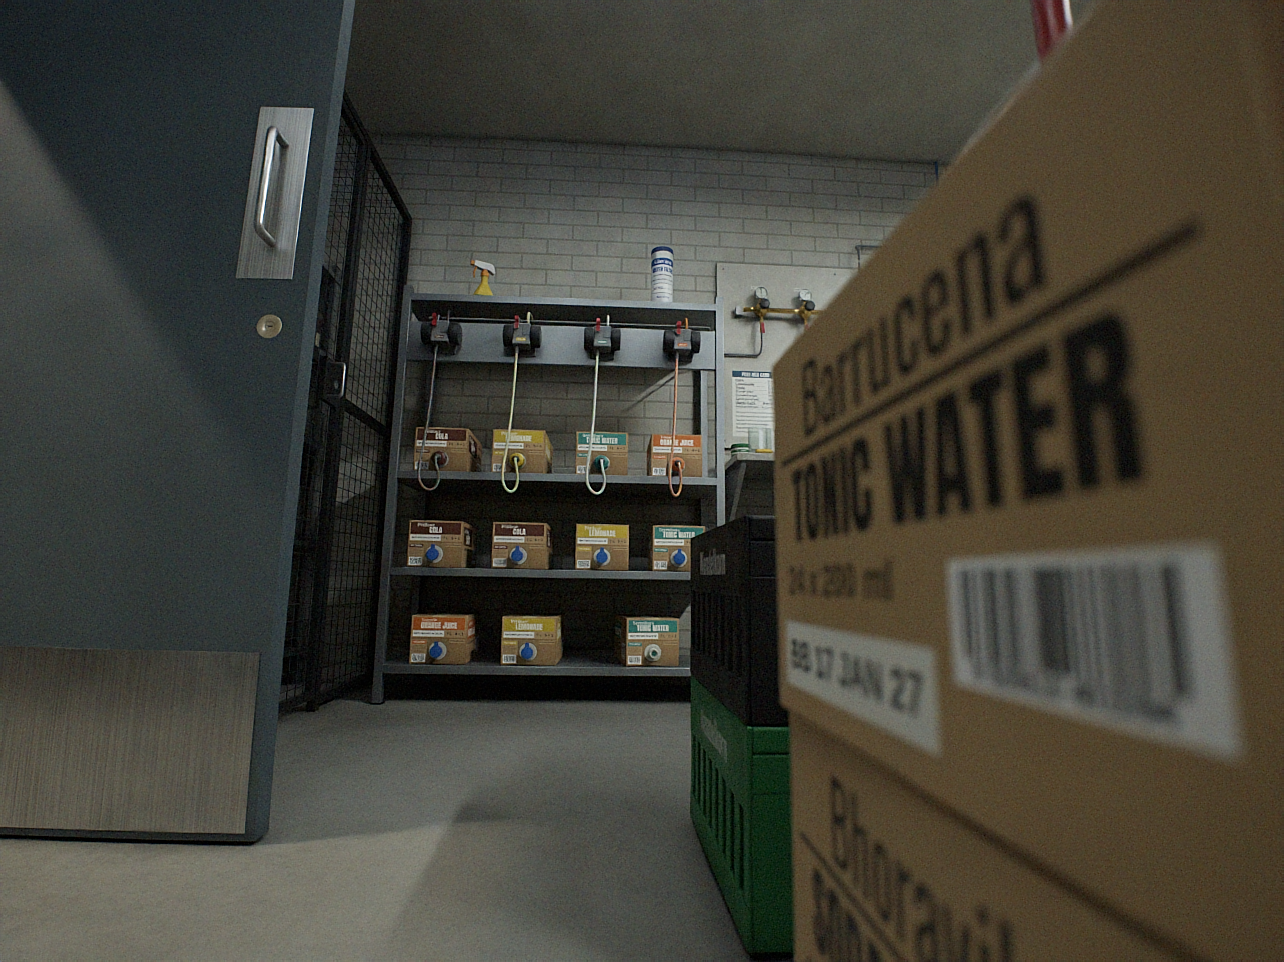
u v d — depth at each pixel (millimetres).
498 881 870
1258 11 90
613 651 2544
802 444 287
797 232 2885
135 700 976
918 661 184
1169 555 105
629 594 2583
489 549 2578
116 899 779
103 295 1076
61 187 1102
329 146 1162
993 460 152
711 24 2247
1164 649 105
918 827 187
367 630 2500
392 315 2709
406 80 2522
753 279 2815
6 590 990
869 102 2605
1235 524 93
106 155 1117
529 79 2516
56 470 1025
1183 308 103
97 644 986
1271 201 88
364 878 866
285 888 829
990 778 150
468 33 2297
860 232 2905
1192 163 101
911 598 189
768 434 2706
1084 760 121
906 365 195
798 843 301
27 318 1061
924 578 182
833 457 251
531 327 2220
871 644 214
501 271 2770
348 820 1074
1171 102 104
